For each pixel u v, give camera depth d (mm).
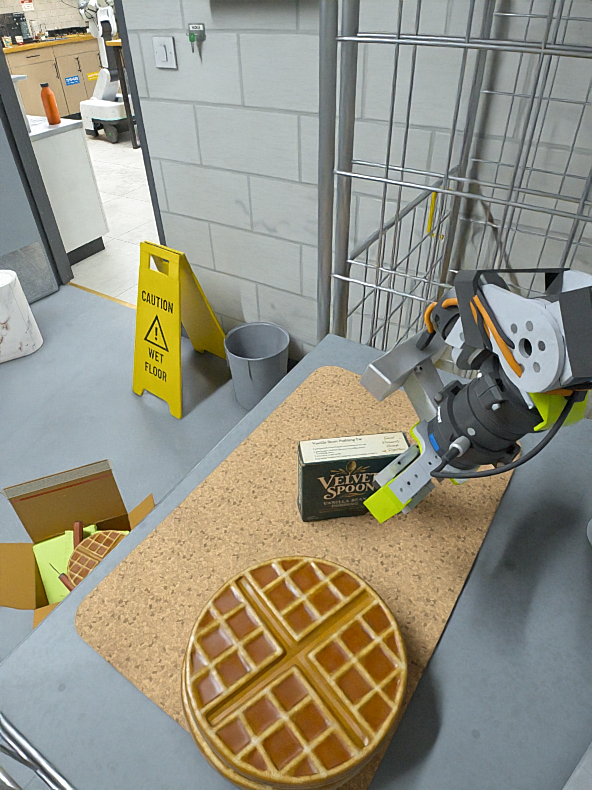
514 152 1146
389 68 1186
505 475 557
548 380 274
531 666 404
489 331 318
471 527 507
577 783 330
